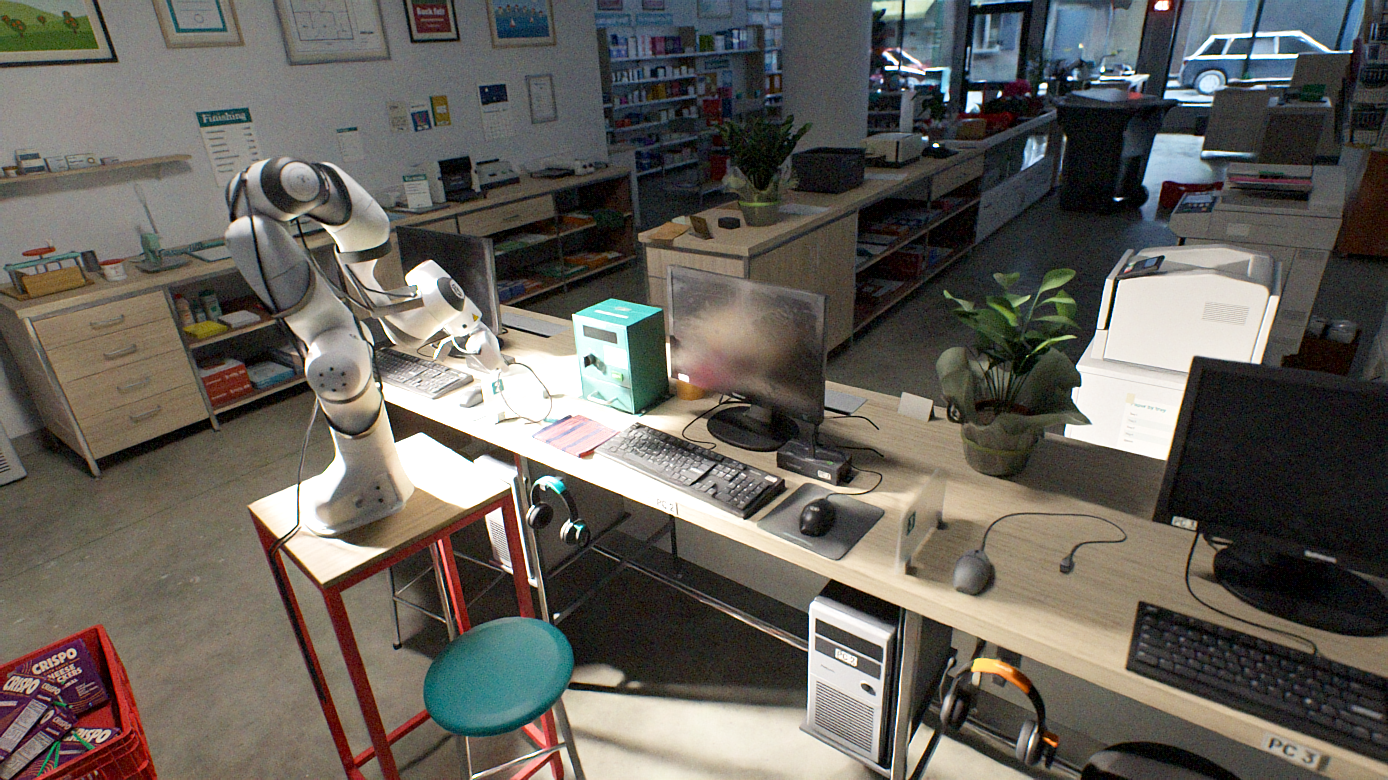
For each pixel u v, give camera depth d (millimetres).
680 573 2758
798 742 2076
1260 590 1202
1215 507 1188
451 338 1755
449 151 5590
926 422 1803
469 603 2355
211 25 4180
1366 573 1101
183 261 3796
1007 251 6500
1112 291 2415
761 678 2291
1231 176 3717
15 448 3885
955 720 1273
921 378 4212
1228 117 9893
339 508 1480
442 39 5330
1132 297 2357
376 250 1487
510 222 5347
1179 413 1177
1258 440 1130
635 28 10539
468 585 2767
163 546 3098
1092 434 2543
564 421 1886
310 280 1349
